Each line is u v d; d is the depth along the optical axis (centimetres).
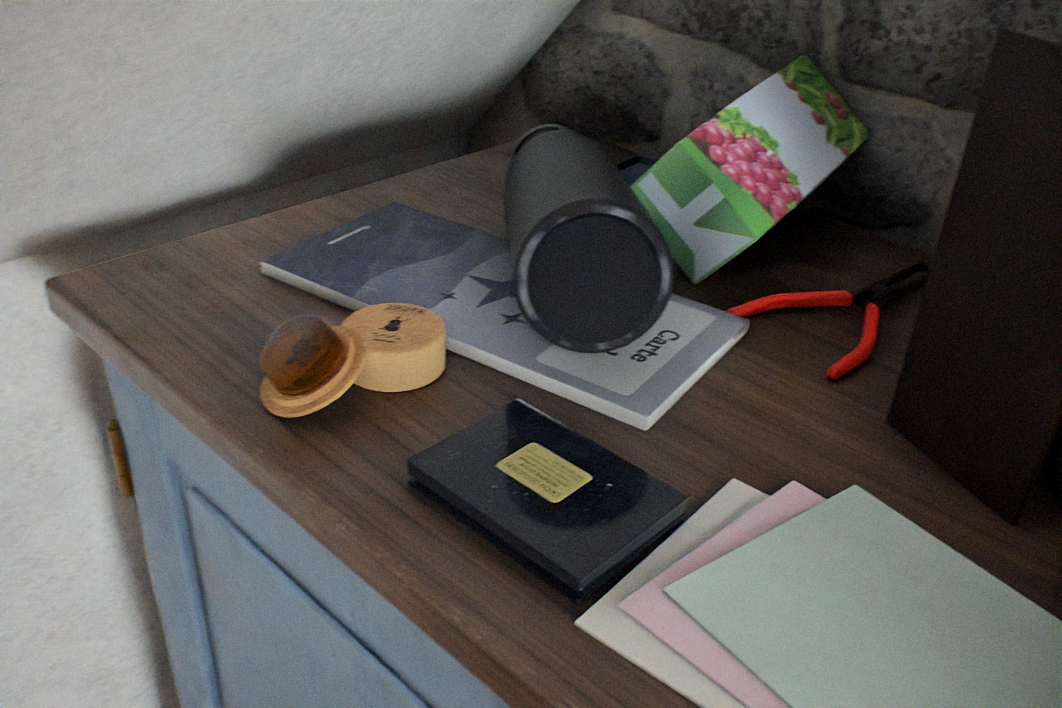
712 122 52.3
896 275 53.1
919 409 41.1
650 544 35.4
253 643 53.3
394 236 55.9
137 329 47.4
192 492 52.0
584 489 36.3
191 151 62.6
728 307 51.9
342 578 41.2
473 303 49.4
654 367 44.9
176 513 54.6
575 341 40.2
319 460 39.2
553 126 60.6
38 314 66.0
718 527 36.5
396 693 42.0
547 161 47.2
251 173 70.8
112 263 53.3
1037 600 34.1
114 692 84.3
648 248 39.1
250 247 55.7
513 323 47.8
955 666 30.8
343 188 80.6
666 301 39.8
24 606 74.3
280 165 72.3
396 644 39.7
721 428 42.3
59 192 58.3
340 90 66.0
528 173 47.5
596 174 43.0
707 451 40.8
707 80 68.2
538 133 81.8
